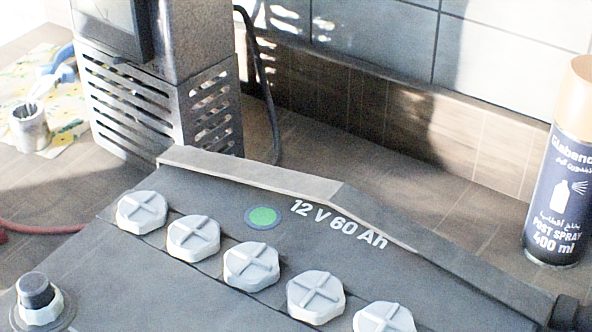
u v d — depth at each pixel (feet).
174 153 1.327
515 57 2.020
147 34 1.861
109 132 2.335
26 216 2.171
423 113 2.266
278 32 2.553
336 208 1.105
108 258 1.122
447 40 2.136
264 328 1.005
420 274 1.088
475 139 2.193
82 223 2.145
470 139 2.205
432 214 2.167
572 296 1.871
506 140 2.121
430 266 1.102
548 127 2.041
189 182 1.281
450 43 2.135
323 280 1.034
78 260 1.117
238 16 2.632
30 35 3.239
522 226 2.113
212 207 1.224
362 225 1.183
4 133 2.553
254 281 1.047
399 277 1.084
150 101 2.549
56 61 2.894
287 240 1.156
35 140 2.419
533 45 1.962
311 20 2.427
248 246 1.105
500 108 2.126
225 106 2.148
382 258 1.119
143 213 1.170
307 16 2.428
